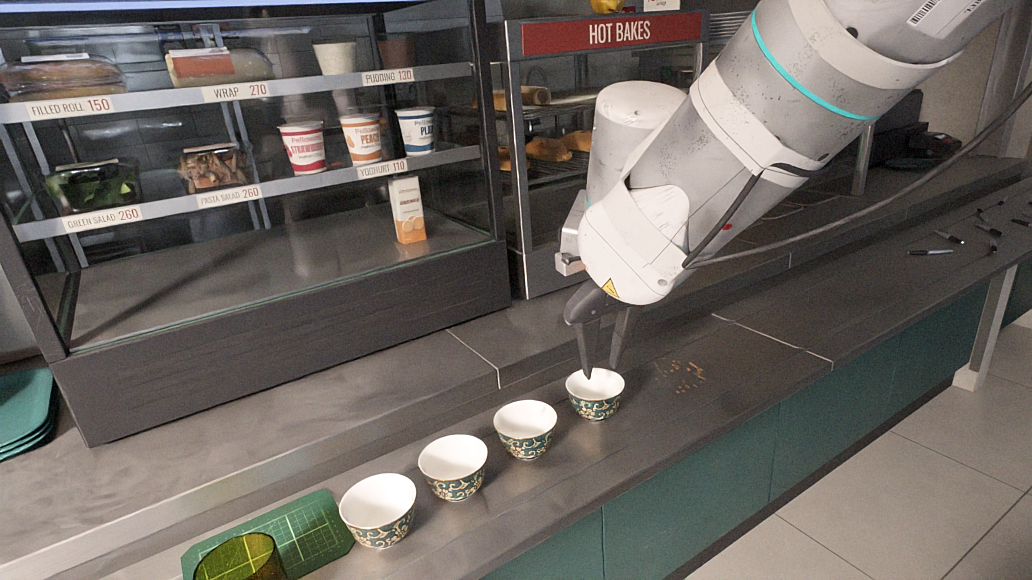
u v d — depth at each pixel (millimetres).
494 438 869
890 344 1806
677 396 933
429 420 916
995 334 2219
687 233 444
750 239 1426
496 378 953
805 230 1456
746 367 997
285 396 920
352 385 935
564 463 806
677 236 441
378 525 713
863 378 1771
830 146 364
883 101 334
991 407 2185
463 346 1028
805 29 318
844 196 1705
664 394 941
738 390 936
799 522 1752
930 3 283
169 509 724
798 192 1775
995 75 1938
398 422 873
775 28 335
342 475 819
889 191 1715
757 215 427
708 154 394
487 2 3055
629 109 557
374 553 687
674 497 1384
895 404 1972
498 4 3091
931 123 2138
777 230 1473
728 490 1518
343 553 686
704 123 390
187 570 682
